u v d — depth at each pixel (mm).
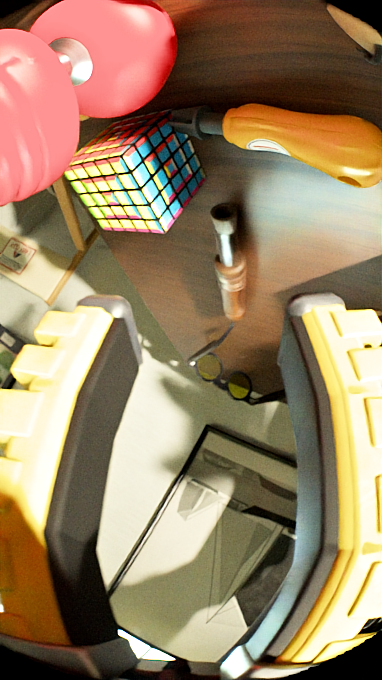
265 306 348
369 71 99
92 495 55
